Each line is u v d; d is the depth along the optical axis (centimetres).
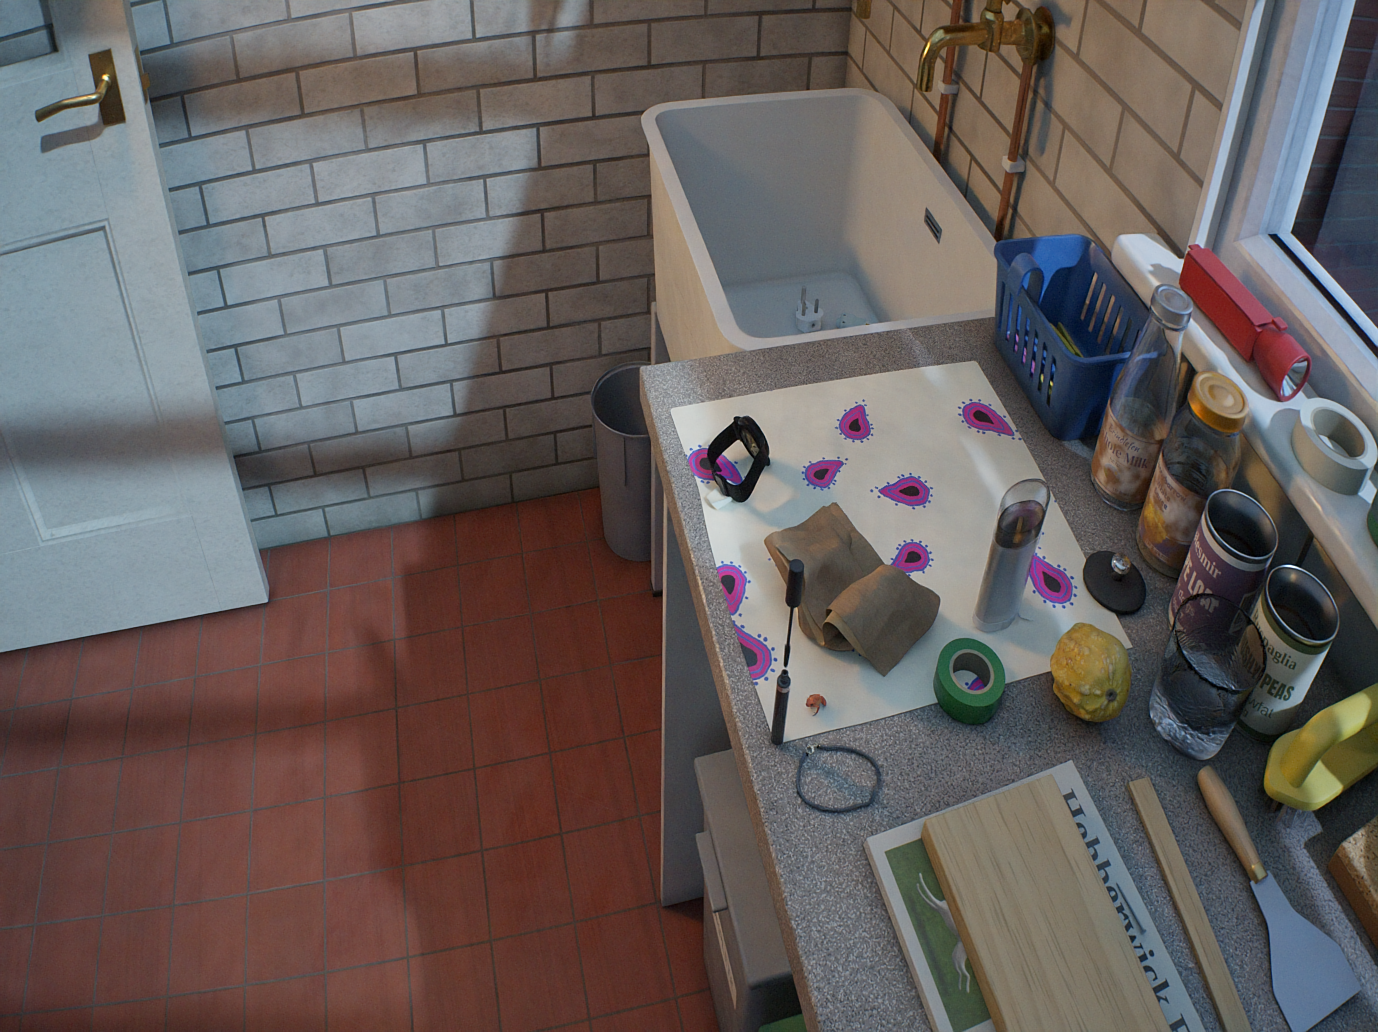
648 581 220.5
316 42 166.2
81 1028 150.5
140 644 204.3
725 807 136.5
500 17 173.0
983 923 68.2
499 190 191.6
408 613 212.8
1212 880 73.0
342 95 172.9
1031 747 81.4
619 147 193.1
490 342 209.7
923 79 124.6
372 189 184.4
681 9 180.6
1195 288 97.2
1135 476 96.6
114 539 192.1
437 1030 156.9
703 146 165.9
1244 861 72.9
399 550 224.3
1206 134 97.4
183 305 169.7
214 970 160.1
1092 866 70.9
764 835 76.9
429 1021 157.7
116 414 178.5
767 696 84.3
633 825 182.8
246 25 160.8
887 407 108.7
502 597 216.5
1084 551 95.8
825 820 77.0
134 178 154.5
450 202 190.3
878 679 85.6
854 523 97.4
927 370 113.1
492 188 191.0
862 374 112.4
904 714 83.4
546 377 218.1
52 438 176.9
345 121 175.7
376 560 222.2
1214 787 76.3
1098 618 90.3
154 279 165.3
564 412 224.4
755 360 113.4
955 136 154.6
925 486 100.9
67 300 163.3
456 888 173.4
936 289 153.1
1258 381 90.5
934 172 150.4
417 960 164.4
